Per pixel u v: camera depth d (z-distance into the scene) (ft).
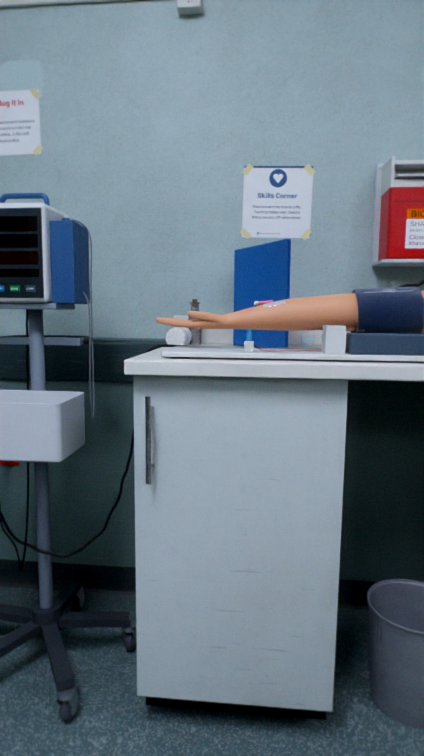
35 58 5.123
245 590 3.610
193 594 3.653
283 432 3.432
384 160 4.927
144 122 5.102
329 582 3.540
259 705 3.719
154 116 5.084
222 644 3.683
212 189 5.123
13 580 5.917
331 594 3.550
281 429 3.431
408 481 5.317
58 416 3.685
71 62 5.094
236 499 3.527
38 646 4.857
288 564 3.552
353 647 4.889
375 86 4.848
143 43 5.003
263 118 4.986
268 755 3.676
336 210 5.033
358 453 5.330
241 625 3.648
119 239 5.282
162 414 3.499
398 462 5.301
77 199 5.270
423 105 4.828
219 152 5.069
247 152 5.043
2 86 5.191
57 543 5.808
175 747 3.737
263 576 3.582
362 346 3.331
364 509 5.403
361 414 5.273
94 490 5.677
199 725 3.941
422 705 3.883
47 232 3.889
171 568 3.643
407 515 5.366
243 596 3.617
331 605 3.561
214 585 3.628
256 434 3.452
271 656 3.657
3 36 5.125
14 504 5.797
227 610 3.644
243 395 3.425
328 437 3.406
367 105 4.877
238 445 3.475
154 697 4.130
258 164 5.048
